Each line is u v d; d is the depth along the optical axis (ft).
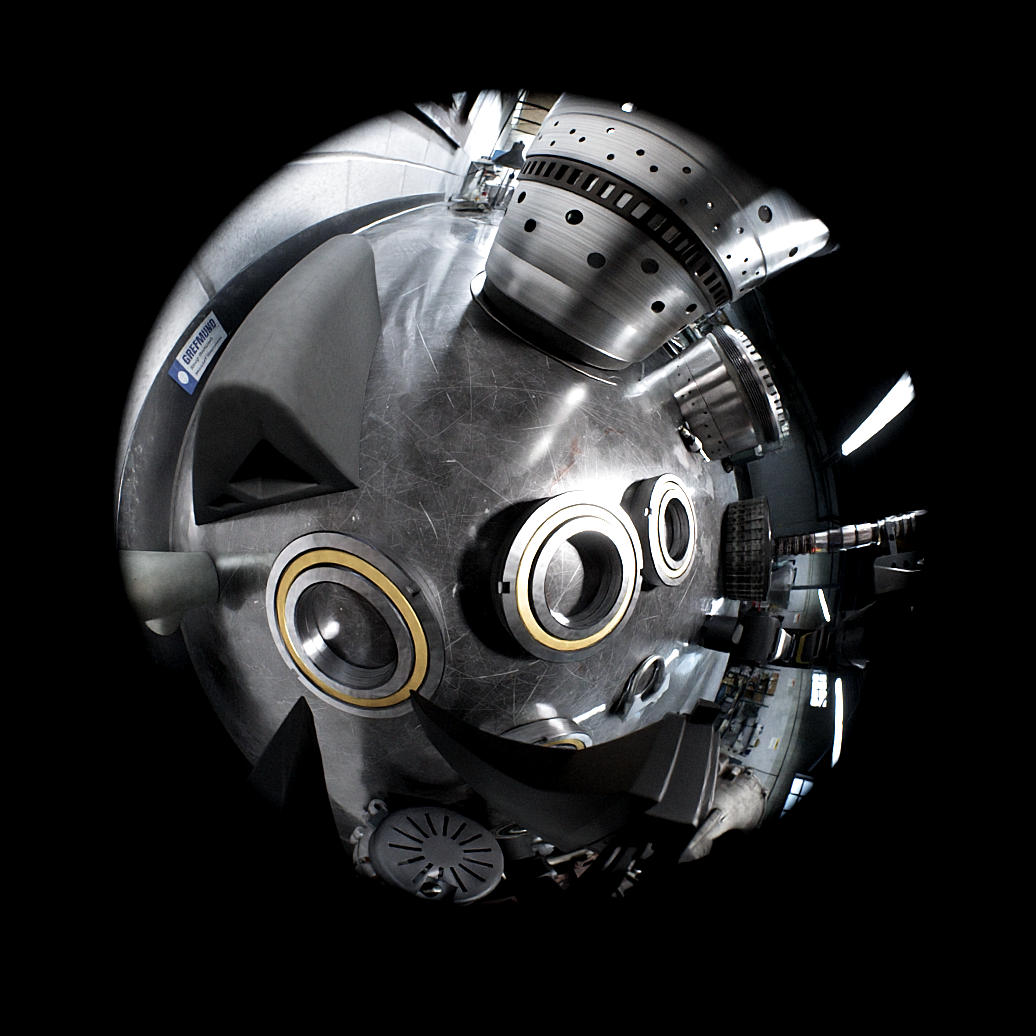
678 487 0.570
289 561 0.184
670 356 1.095
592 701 0.404
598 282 0.286
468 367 0.435
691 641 0.634
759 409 0.478
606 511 0.425
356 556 0.240
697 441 0.749
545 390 0.506
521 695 0.346
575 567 0.449
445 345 0.423
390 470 0.341
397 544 0.326
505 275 0.361
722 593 0.840
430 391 0.392
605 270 0.249
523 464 0.443
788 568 2.488
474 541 0.379
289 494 0.221
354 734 0.166
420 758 0.206
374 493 0.323
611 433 0.571
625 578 0.409
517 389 0.474
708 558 0.755
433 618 0.264
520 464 0.441
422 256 0.452
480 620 0.355
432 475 0.370
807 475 7.821
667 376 0.900
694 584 0.666
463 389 0.421
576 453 0.503
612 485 0.533
